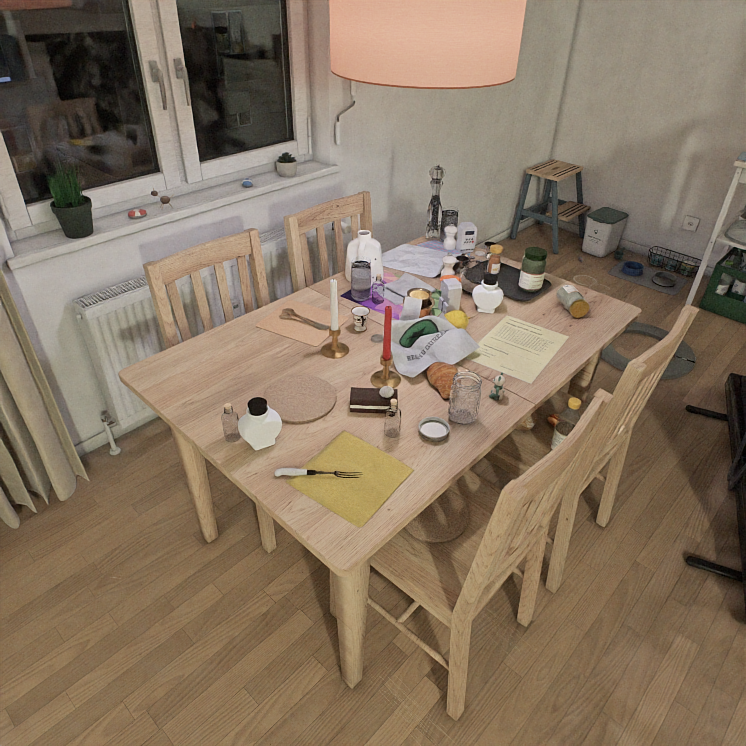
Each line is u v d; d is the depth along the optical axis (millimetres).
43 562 1919
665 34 3370
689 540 2048
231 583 1875
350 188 2824
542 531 1520
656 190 3784
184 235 2259
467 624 1323
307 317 1813
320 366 1608
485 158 3581
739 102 3260
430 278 2052
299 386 1517
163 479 2234
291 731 1519
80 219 1913
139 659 1664
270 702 1578
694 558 1961
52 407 1955
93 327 2003
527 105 3677
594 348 1711
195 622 1762
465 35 1089
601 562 1968
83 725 1515
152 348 2218
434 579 1391
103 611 1783
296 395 1486
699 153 3515
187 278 2198
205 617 1777
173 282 1795
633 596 1864
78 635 1717
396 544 1472
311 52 2449
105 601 1810
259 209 2474
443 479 1274
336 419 1429
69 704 1557
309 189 2633
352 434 1386
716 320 3309
